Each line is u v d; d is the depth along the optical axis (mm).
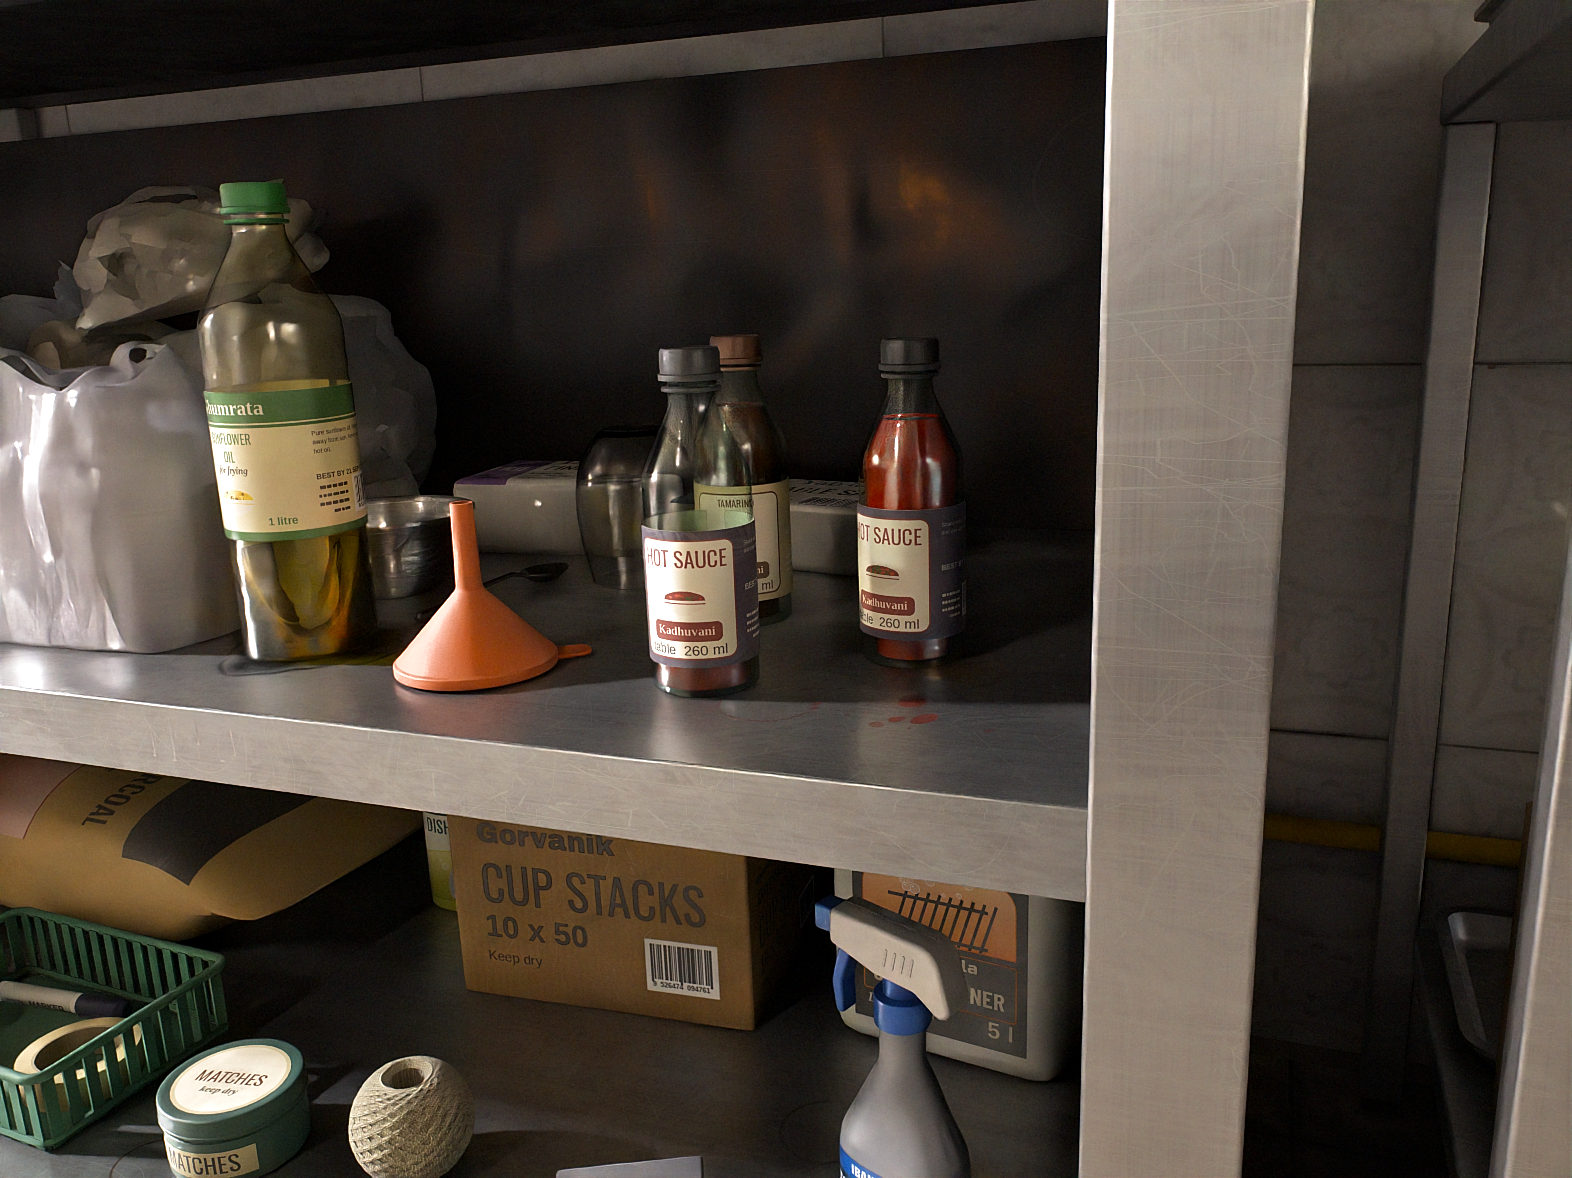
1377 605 1006
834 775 559
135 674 744
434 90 1188
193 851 1108
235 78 1241
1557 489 942
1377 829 1029
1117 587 473
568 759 600
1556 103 754
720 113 1061
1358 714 1031
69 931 1097
